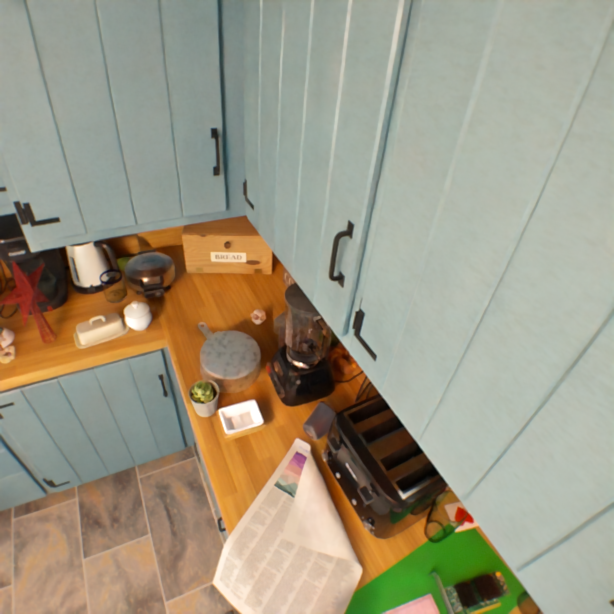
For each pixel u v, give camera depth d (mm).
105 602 1497
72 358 1291
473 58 377
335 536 907
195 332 1429
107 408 1516
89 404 1460
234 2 884
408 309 589
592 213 314
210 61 929
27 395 1304
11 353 1285
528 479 444
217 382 1201
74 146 914
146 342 1373
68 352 1310
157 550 1671
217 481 1015
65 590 1511
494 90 366
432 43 417
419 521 969
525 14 315
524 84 337
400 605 820
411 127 484
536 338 395
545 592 450
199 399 1135
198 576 1608
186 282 1652
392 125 544
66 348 1323
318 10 594
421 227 515
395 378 661
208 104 993
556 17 293
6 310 1443
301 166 793
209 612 1509
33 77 789
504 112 363
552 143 329
